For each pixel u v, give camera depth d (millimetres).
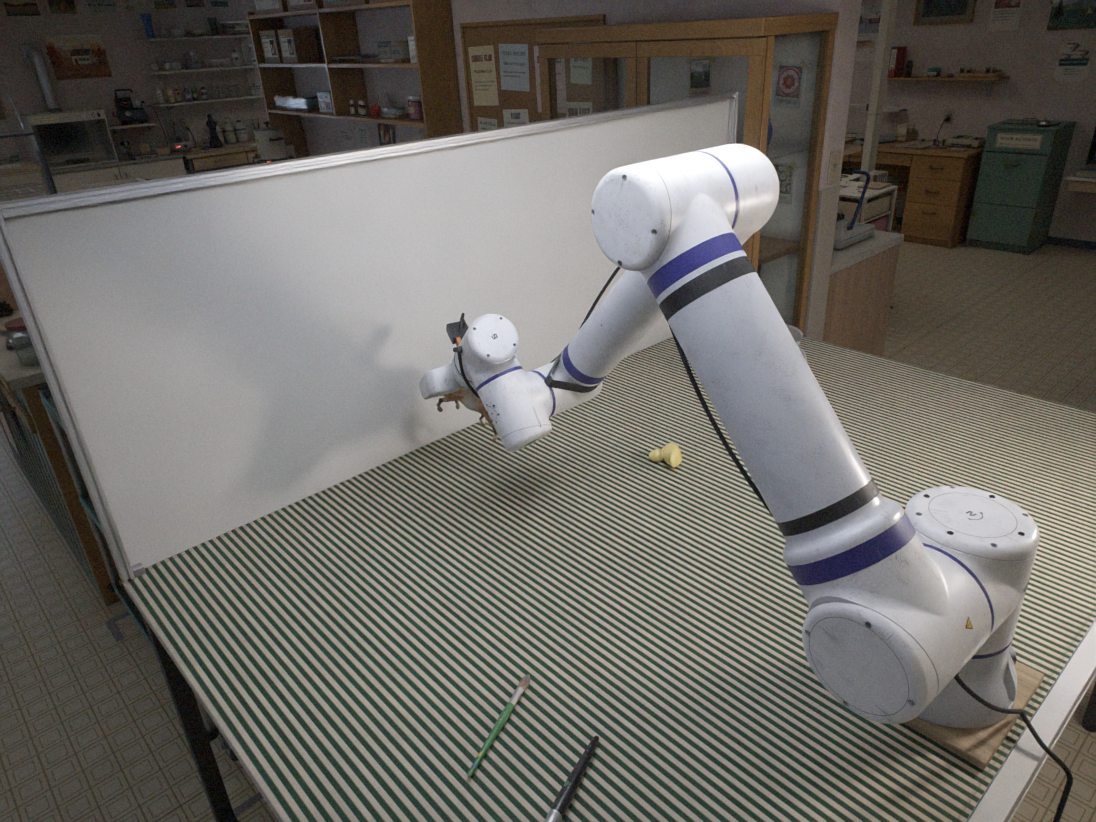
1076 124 5822
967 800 979
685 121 2181
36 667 2511
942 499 1055
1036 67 5887
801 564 940
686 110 2171
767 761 1041
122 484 1418
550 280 2004
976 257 5994
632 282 1258
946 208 6135
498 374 1442
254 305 1487
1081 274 5500
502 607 1341
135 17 7694
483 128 3950
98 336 1319
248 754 1094
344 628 1314
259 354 1523
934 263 5913
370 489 1710
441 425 1897
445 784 1033
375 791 1030
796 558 945
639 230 968
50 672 2488
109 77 7691
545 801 1004
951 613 904
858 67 6836
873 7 6584
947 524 1004
